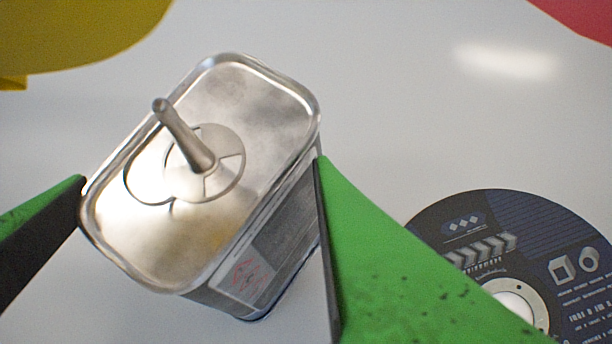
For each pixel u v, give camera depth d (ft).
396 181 0.777
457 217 0.737
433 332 0.198
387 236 0.284
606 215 0.720
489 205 0.740
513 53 0.857
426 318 0.207
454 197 0.751
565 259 0.694
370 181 0.781
